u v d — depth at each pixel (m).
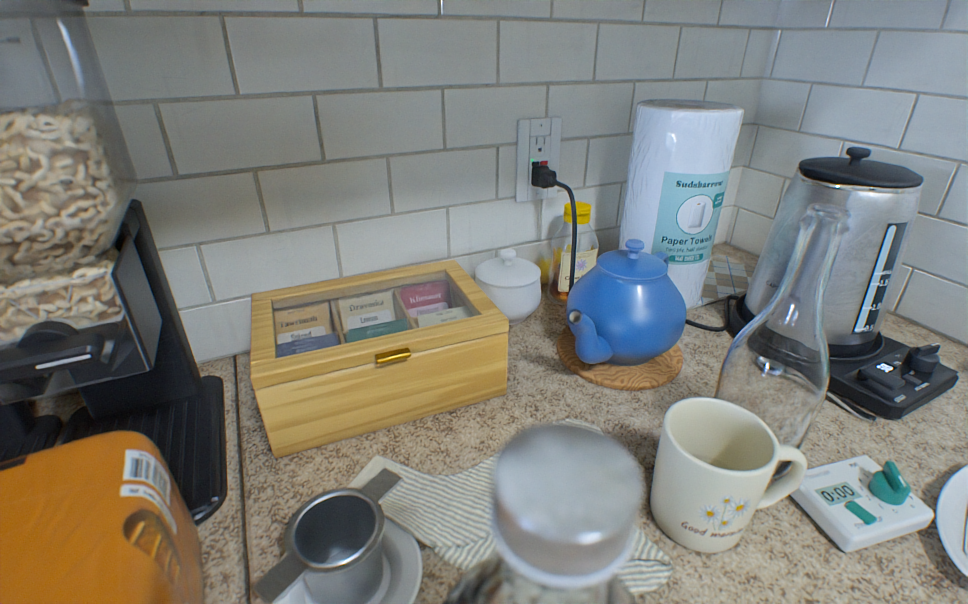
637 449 0.482
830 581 0.362
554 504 0.127
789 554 0.382
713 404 0.403
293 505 0.422
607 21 0.649
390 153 0.596
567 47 0.638
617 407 0.537
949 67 0.597
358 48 0.529
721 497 0.345
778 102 0.807
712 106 0.643
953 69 0.594
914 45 0.625
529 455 0.142
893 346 0.606
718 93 0.791
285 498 0.428
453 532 0.388
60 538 0.244
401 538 0.379
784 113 0.802
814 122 0.762
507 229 0.721
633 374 0.573
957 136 0.606
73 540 0.243
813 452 0.478
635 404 0.541
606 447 0.144
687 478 0.354
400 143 0.595
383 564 0.368
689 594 0.355
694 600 0.351
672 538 0.390
